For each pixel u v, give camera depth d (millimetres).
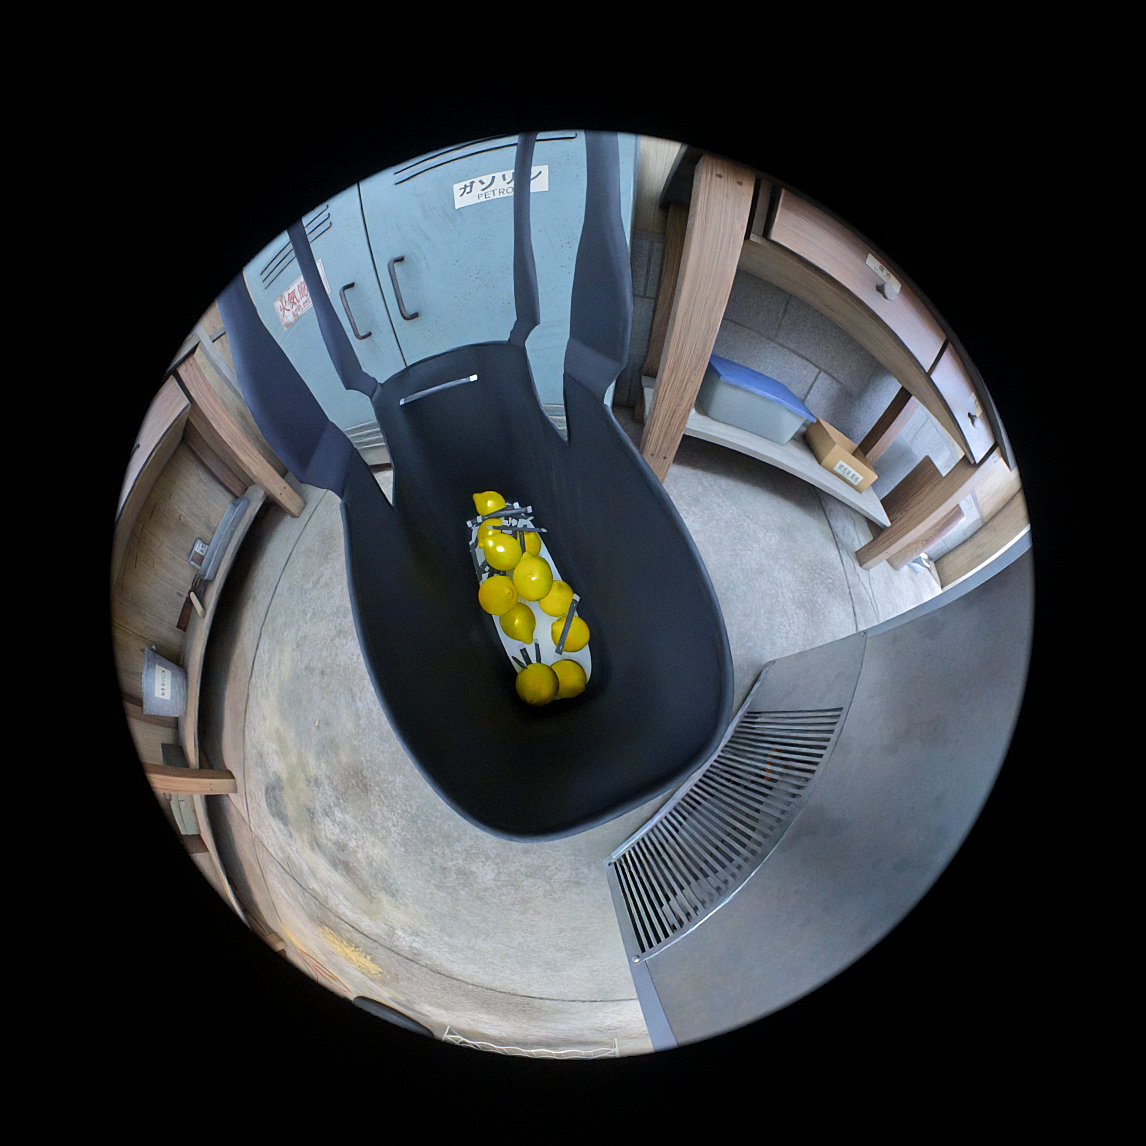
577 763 139
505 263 152
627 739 145
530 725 268
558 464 268
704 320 196
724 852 161
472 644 321
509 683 402
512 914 231
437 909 214
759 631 452
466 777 93
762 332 351
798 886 57
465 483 471
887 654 139
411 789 329
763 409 543
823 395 420
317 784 293
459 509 503
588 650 434
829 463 427
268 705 341
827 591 492
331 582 482
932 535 303
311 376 252
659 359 490
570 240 119
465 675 221
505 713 264
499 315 237
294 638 421
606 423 118
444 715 126
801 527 570
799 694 259
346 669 406
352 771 325
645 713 169
